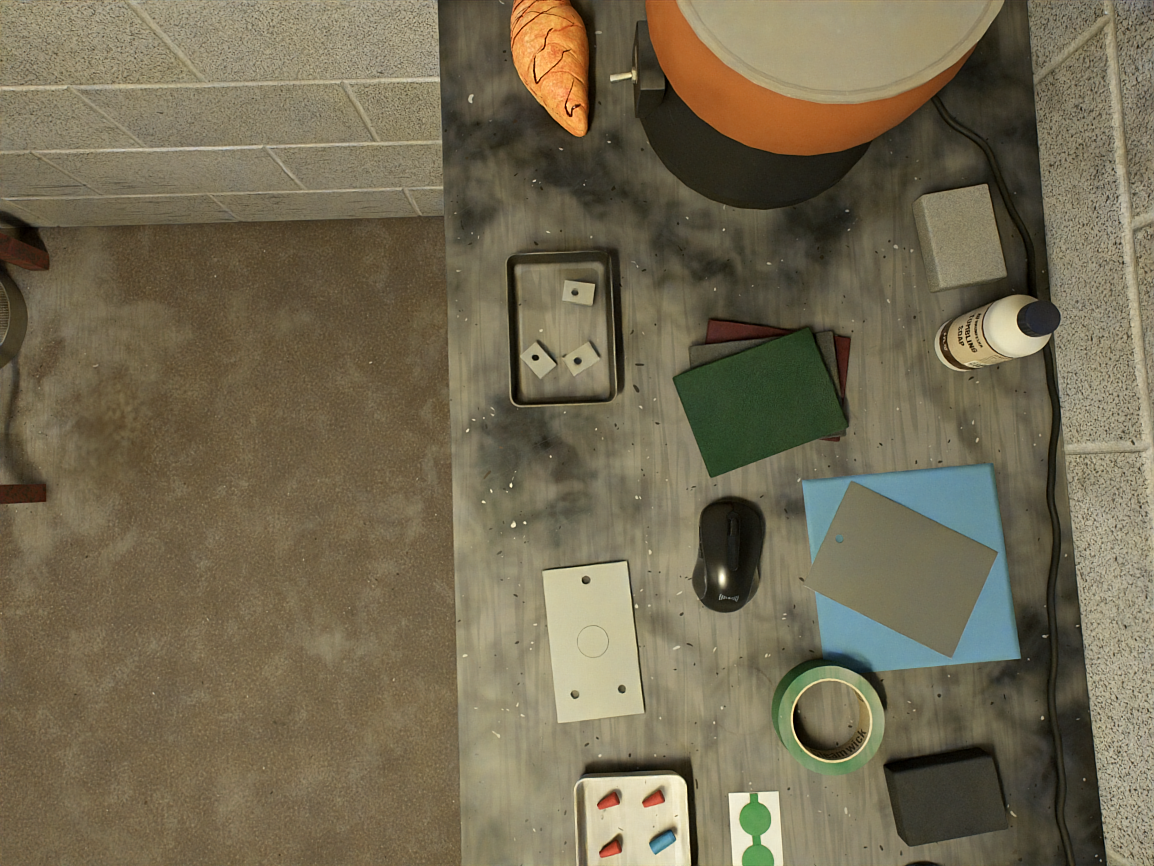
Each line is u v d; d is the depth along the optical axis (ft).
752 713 2.419
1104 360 2.352
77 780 5.152
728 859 2.383
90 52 3.333
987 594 2.455
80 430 5.334
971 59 2.596
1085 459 2.449
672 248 2.534
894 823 2.398
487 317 2.508
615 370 2.417
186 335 5.395
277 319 5.412
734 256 2.534
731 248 2.536
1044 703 2.432
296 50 3.359
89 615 5.237
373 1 3.040
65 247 5.434
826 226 2.546
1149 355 2.172
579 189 2.546
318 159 4.473
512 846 2.378
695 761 2.405
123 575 5.260
